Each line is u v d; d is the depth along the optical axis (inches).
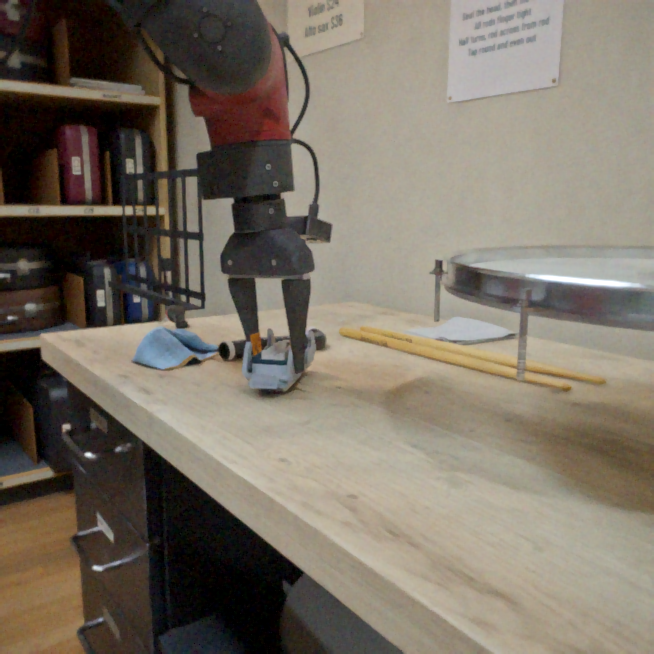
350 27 55.70
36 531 74.77
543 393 28.60
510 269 21.55
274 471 20.11
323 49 59.04
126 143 82.46
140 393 28.14
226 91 21.28
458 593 13.90
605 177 38.62
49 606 61.01
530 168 42.75
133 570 33.85
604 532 16.53
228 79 20.67
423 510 17.64
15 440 92.10
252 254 26.90
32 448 83.43
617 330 39.03
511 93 43.33
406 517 17.24
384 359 34.57
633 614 13.24
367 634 29.71
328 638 29.64
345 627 30.30
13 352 97.65
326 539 16.37
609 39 37.53
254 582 35.28
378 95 53.89
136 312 87.34
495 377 31.17
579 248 26.56
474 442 22.68
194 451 22.61
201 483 22.41
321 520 17.04
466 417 25.32
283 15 63.73
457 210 48.25
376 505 17.91
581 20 38.79
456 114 47.35
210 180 26.89
